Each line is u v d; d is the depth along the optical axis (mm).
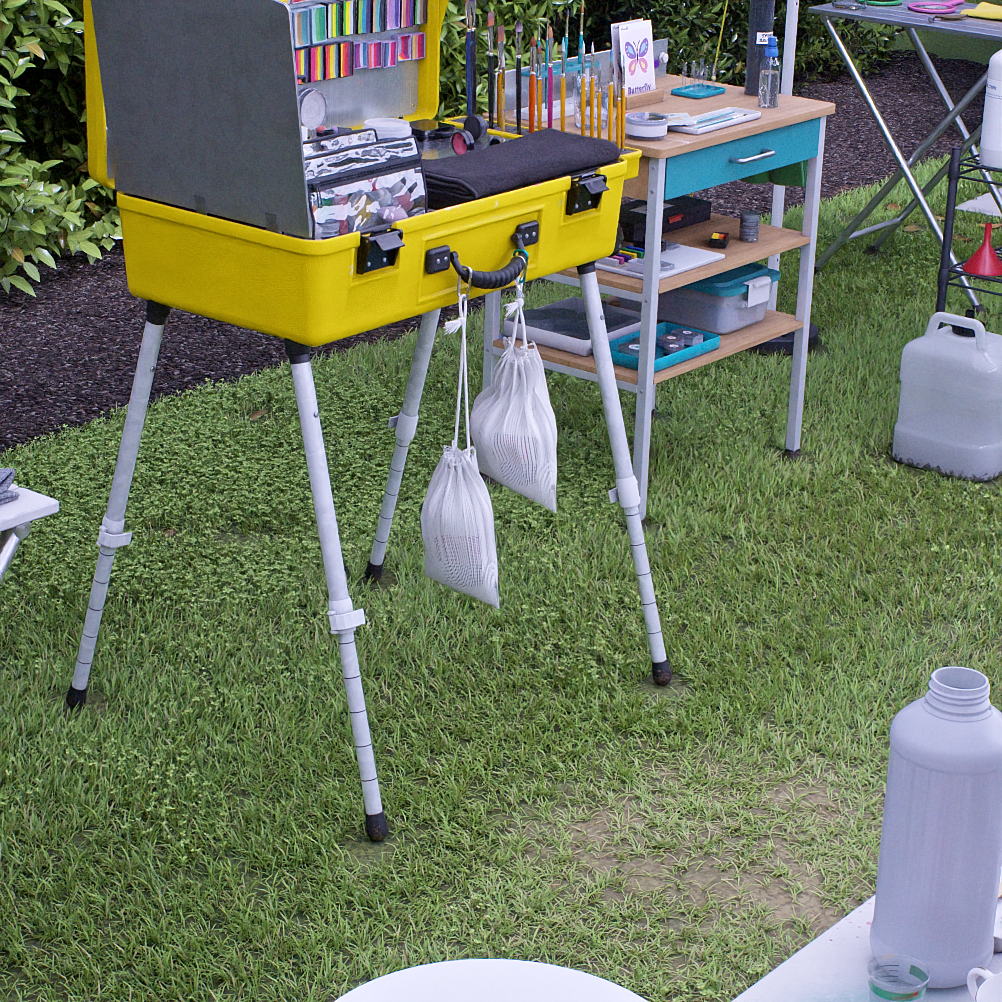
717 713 3757
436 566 3550
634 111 4572
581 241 3648
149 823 3409
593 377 4518
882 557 4444
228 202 3248
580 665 3901
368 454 4865
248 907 3179
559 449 4910
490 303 4631
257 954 3107
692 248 4637
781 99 4728
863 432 5089
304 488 4668
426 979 1194
